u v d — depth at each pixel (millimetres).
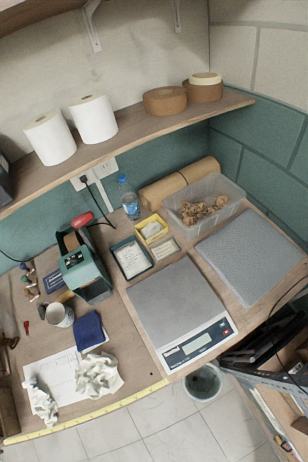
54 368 545
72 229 771
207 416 910
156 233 700
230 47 428
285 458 598
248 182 722
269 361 584
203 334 489
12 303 714
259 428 791
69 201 731
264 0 255
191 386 979
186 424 910
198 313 509
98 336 564
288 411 468
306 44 256
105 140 445
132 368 508
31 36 312
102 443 921
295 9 220
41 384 520
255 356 612
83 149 444
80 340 568
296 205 551
